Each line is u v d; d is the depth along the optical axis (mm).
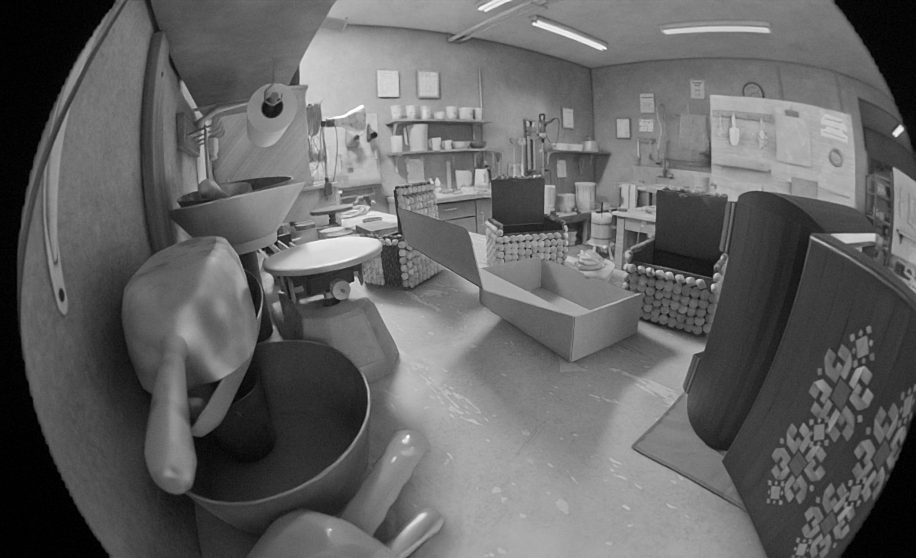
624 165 4710
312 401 344
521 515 223
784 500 128
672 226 532
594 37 3218
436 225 374
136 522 87
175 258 192
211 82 488
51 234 72
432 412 346
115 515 67
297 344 342
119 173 195
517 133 4131
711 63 3097
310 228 1054
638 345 446
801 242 162
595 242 3990
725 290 244
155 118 261
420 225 425
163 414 99
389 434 314
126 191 217
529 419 330
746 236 211
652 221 2296
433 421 333
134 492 107
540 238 725
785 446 146
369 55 2842
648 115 4134
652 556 167
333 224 1258
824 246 128
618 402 340
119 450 114
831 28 877
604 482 244
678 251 537
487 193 3245
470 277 347
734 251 230
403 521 219
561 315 420
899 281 70
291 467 259
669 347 432
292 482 242
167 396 110
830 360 120
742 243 217
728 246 241
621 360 416
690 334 458
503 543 199
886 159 2339
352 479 213
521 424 323
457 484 256
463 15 2733
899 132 1202
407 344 485
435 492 248
